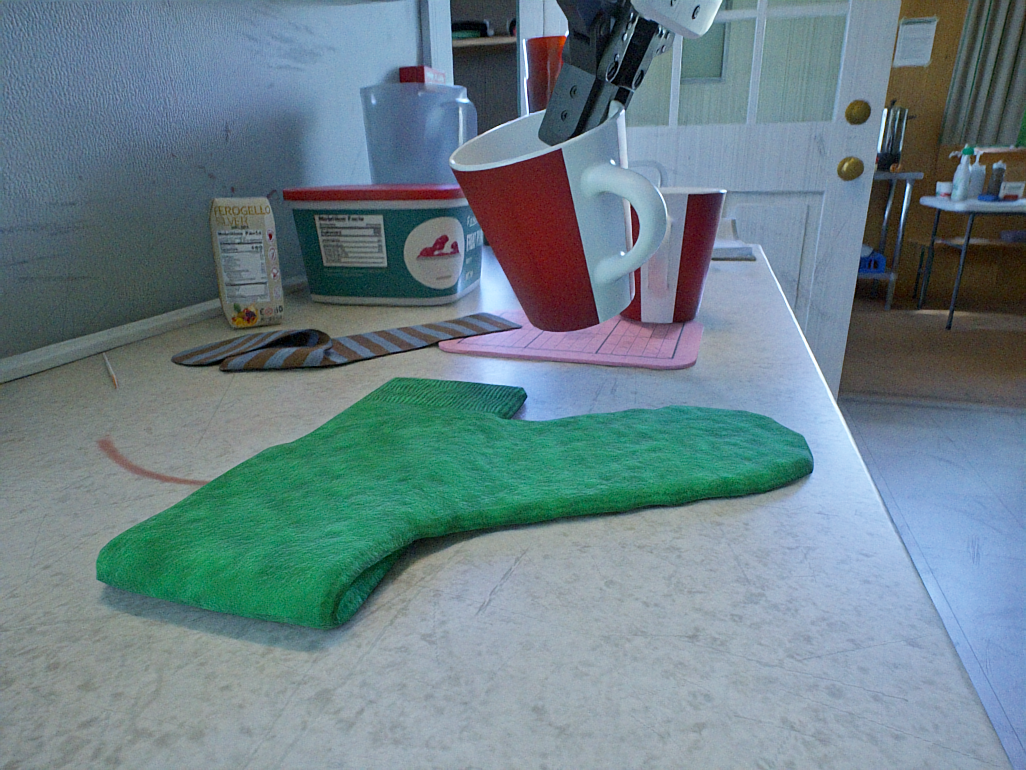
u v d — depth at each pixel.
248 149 0.667
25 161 0.453
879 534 0.221
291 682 0.162
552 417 0.328
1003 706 1.208
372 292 0.592
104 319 0.523
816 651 0.169
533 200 0.295
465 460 0.255
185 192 0.592
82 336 0.466
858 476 0.262
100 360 0.438
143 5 0.534
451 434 0.274
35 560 0.214
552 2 1.829
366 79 0.875
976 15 4.073
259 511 0.215
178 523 0.206
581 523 0.231
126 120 0.528
